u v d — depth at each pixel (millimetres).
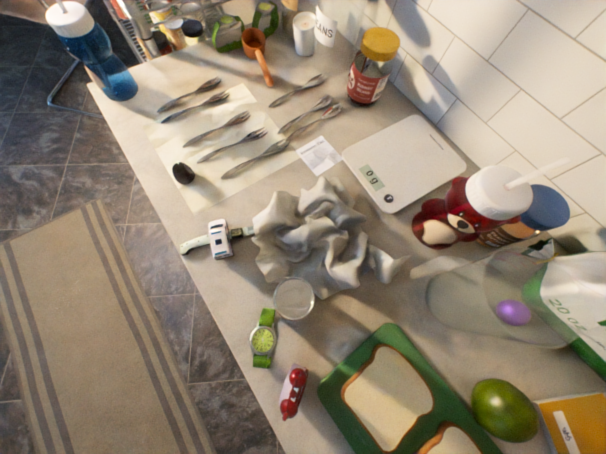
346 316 414
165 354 1179
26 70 1729
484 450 353
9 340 1170
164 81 569
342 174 508
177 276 1307
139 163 494
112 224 1382
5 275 1267
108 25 1918
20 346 1165
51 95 1640
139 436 1071
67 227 1365
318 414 366
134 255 1334
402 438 342
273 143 525
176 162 499
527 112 412
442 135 554
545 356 408
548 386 394
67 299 1241
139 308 1242
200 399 1129
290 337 399
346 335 404
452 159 511
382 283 436
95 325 1208
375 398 357
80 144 1551
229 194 480
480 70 436
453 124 527
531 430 313
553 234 477
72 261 1304
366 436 352
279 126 542
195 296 1278
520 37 373
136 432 1075
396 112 571
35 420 1075
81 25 415
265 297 418
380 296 428
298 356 391
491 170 320
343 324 410
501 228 406
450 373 393
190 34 881
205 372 1165
